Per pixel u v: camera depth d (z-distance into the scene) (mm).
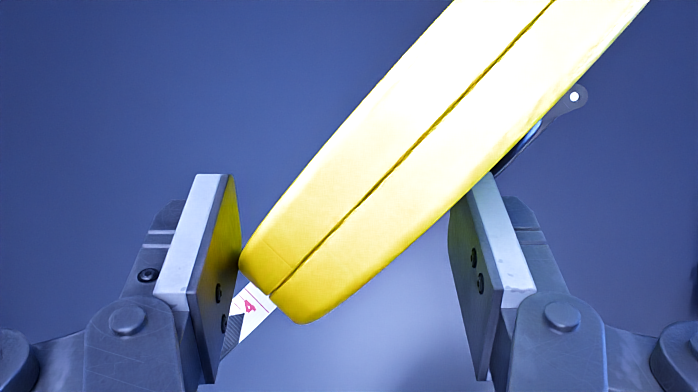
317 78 494
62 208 469
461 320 399
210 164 471
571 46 83
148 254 105
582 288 399
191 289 92
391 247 93
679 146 433
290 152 467
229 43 520
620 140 440
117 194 469
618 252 406
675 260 400
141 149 484
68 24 550
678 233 407
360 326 405
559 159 440
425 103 85
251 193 456
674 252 402
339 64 497
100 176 478
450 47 83
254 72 504
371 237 93
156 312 87
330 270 101
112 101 507
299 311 117
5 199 478
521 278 94
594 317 86
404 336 399
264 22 525
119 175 476
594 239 412
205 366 102
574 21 83
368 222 92
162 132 489
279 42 514
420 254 421
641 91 455
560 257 409
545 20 83
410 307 406
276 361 401
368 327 404
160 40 530
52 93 518
